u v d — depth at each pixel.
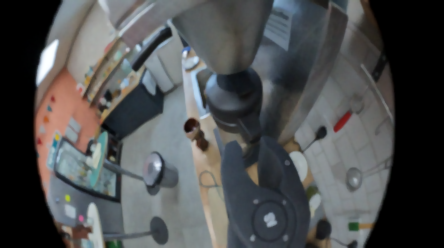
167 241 0.976
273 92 0.288
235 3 0.069
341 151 0.166
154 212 1.232
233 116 0.226
